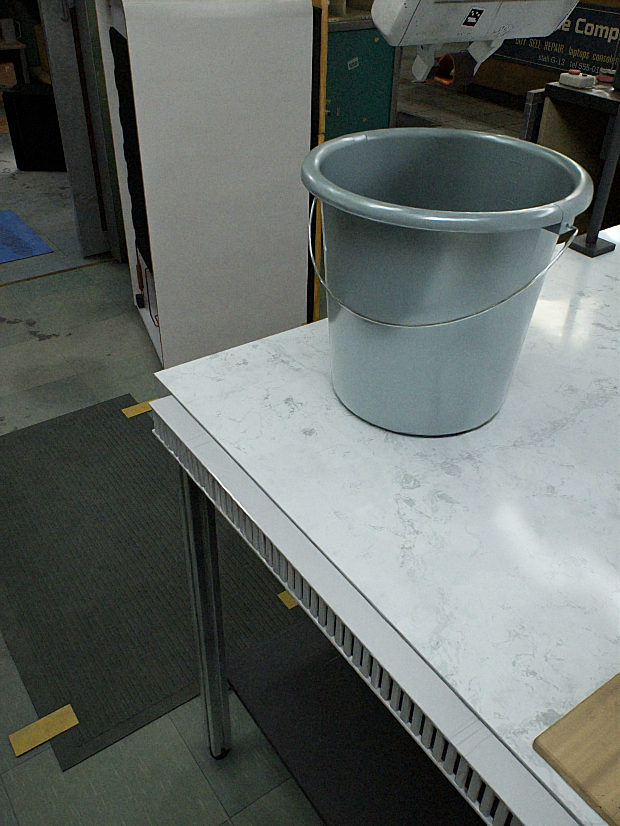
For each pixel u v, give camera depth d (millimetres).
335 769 1135
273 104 2078
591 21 4841
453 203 877
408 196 877
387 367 762
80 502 1936
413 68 676
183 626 1622
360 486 749
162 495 1966
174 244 2198
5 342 2595
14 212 3595
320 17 2001
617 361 960
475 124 5138
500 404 835
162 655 1560
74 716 1441
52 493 1962
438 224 627
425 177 867
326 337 993
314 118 2151
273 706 1219
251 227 2260
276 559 696
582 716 534
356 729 1189
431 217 627
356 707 1221
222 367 926
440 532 698
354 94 3072
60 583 1711
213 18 1900
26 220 3516
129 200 2605
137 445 2134
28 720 1436
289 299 2454
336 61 2945
